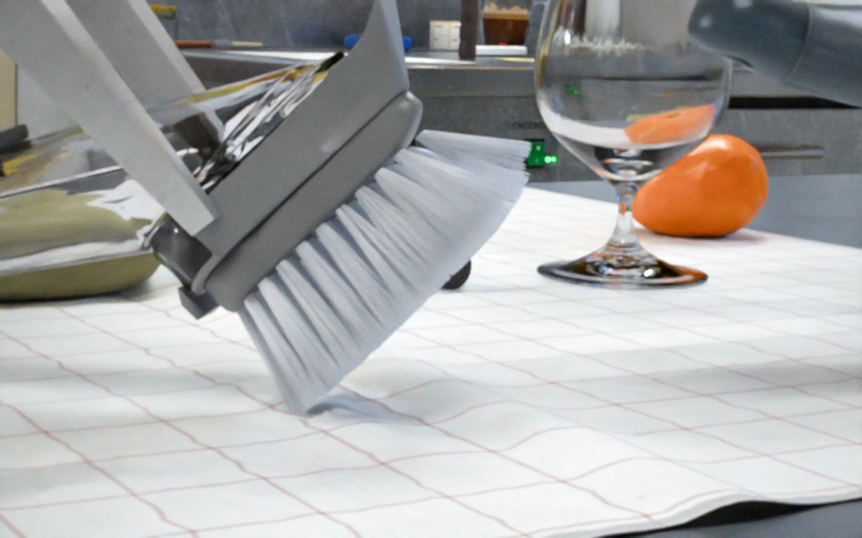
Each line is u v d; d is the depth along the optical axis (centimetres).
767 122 241.6
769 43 55.5
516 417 44.0
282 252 43.6
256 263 43.6
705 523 36.9
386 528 35.5
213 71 225.5
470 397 46.1
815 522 37.2
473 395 46.3
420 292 42.7
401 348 54.2
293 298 44.3
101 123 42.2
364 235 43.5
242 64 218.0
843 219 94.8
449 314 60.7
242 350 53.2
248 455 40.9
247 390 47.0
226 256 43.9
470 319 59.9
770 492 38.9
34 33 41.7
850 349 56.6
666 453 41.9
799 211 98.1
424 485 38.8
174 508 36.4
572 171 226.1
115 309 59.4
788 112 243.3
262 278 44.0
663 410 47.0
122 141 42.3
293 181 43.5
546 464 40.8
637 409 47.0
